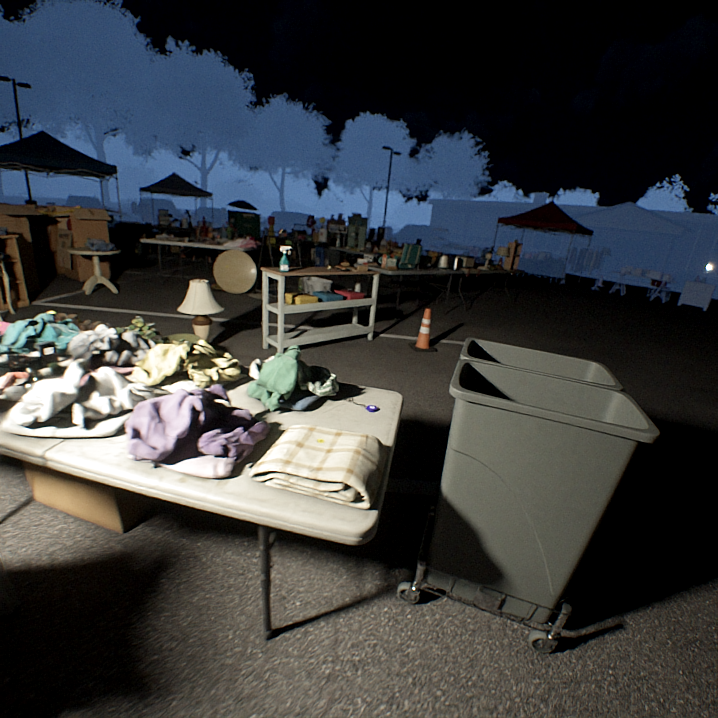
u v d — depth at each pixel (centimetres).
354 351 370.1
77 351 131.5
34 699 84.2
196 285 299.8
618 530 165.1
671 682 102.9
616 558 149.2
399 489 179.8
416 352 387.3
